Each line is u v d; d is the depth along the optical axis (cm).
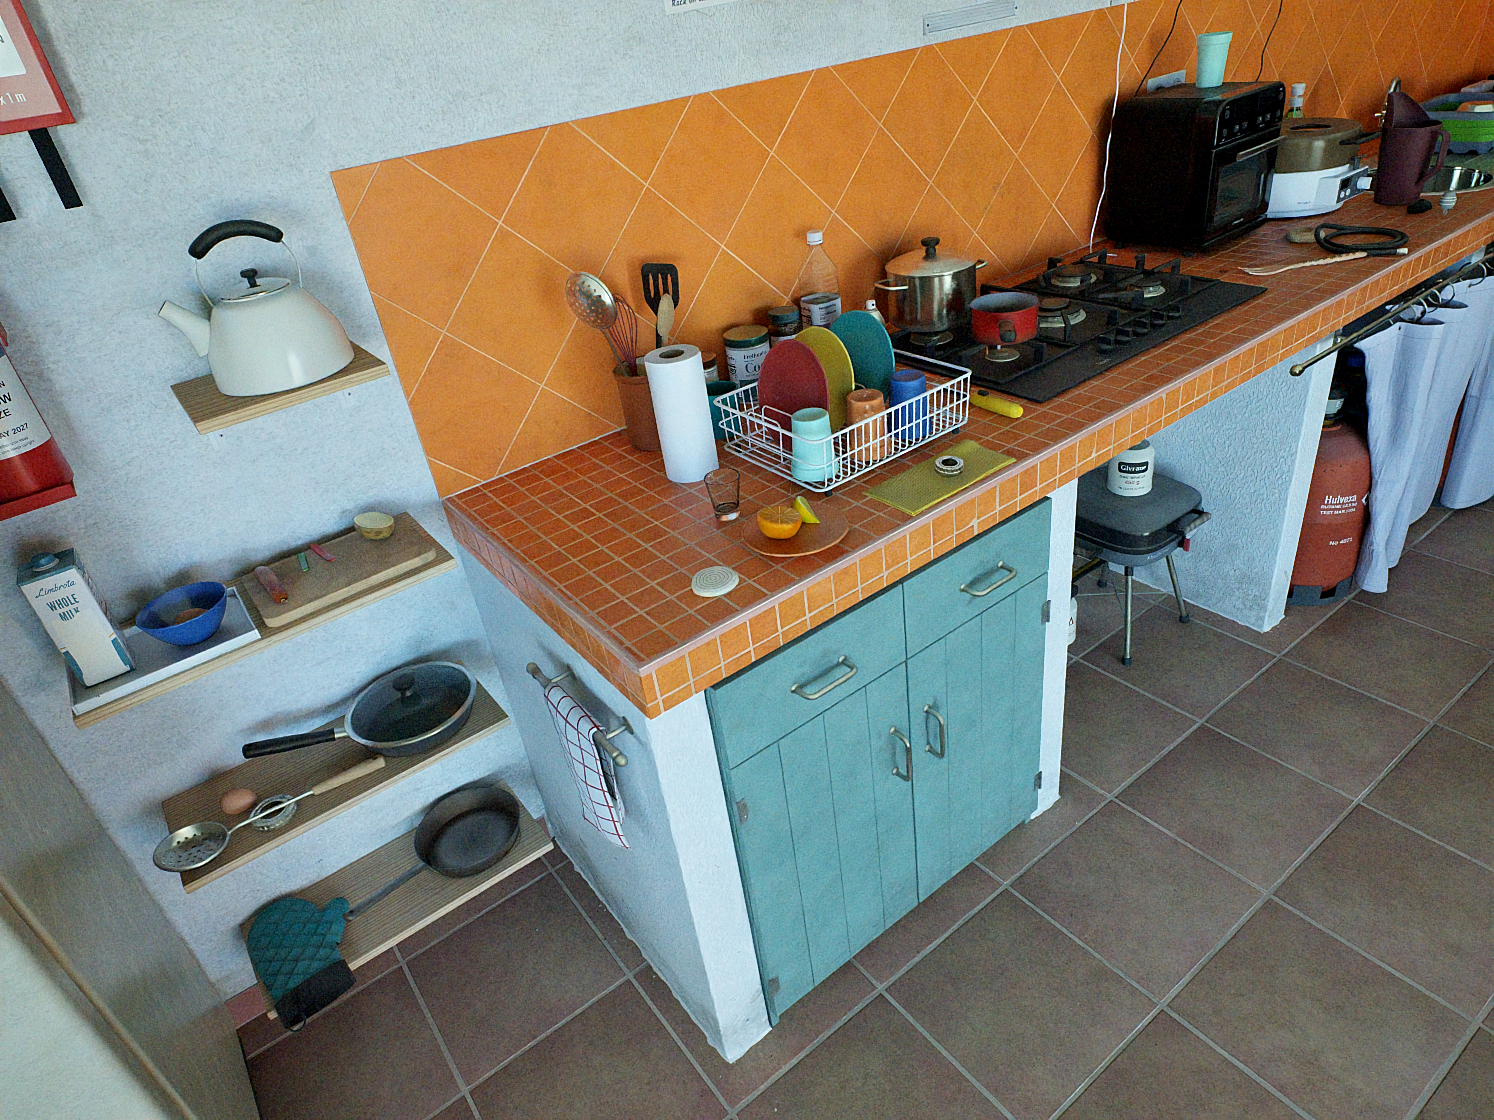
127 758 160.5
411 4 145.9
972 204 232.5
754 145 189.9
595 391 188.2
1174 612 267.6
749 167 191.0
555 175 167.9
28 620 144.6
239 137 138.8
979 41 215.3
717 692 132.8
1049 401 178.7
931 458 164.3
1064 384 182.4
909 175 217.1
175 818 162.4
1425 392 227.0
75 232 131.4
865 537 144.7
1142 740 227.0
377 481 169.3
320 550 160.0
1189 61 263.3
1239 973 174.0
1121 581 283.5
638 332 189.3
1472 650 238.5
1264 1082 157.4
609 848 180.9
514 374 176.7
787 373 167.7
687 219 186.8
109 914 135.8
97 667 135.9
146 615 142.7
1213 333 197.0
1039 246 253.2
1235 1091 156.7
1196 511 237.2
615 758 130.6
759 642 135.2
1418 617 252.0
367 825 193.5
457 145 156.4
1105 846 202.0
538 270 172.2
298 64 139.9
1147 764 220.4
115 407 141.5
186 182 136.9
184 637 139.5
